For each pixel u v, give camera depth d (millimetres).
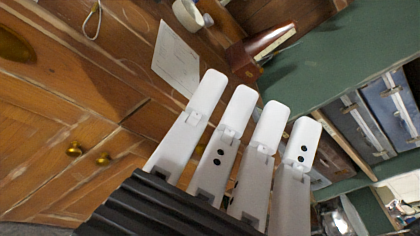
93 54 415
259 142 134
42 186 754
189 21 734
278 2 994
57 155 649
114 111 554
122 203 66
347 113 1062
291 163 137
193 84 608
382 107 1073
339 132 1192
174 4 740
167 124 605
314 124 144
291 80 1045
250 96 143
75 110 540
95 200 861
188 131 123
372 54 871
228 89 782
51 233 1033
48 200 819
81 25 406
